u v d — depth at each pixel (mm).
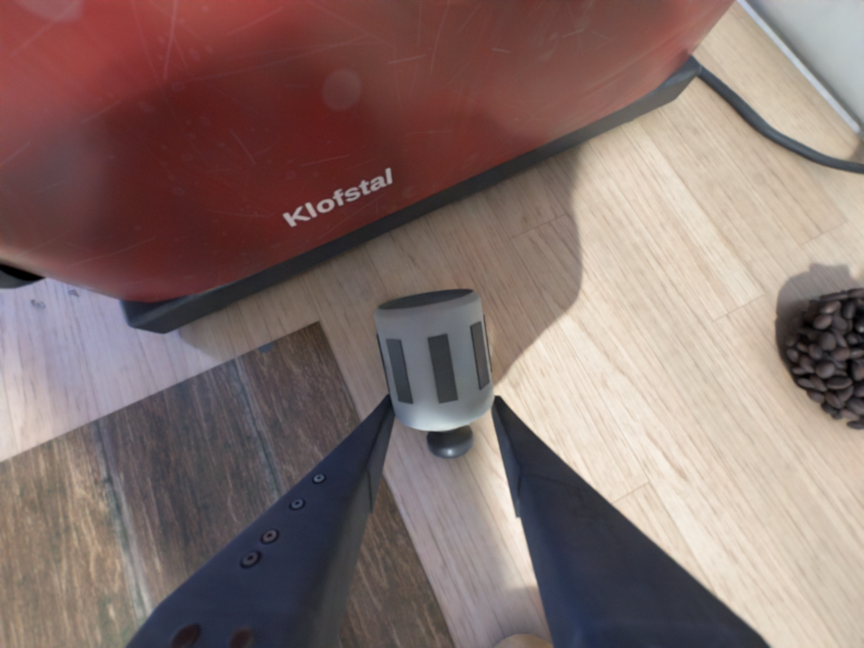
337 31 81
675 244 201
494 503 165
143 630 59
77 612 150
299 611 62
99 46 64
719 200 209
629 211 206
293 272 178
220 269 145
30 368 175
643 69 162
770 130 216
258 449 168
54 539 156
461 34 97
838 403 165
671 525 165
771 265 200
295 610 62
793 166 216
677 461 172
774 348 188
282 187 117
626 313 190
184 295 154
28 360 176
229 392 174
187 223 112
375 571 157
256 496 163
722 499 168
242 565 71
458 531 162
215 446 168
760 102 228
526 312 189
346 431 171
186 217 110
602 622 59
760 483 171
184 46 70
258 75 81
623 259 198
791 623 156
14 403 171
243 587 66
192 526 159
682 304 192
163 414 171
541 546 81
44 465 164
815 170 216
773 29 243
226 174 102
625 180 211
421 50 96
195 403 172
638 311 191
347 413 173
